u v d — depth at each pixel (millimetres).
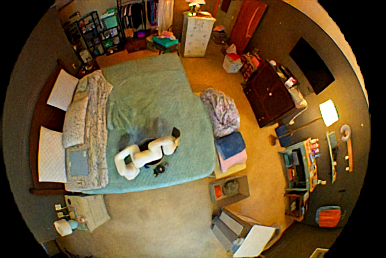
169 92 1353
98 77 1296
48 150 628
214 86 2299
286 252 651
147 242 1237
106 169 982
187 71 2364
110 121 1130
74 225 590
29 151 333
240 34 2291
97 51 2246
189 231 1393
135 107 1239
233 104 1199
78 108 1003
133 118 1206
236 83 2423
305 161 1251
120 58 2385
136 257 1061
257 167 1839
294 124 1747
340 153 570
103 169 954
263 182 1754
